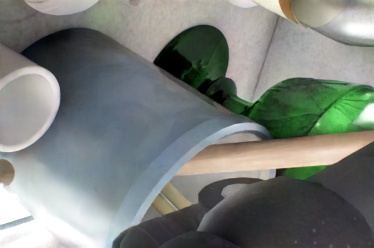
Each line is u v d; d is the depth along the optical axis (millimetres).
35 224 474
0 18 370
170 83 371
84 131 345
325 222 65
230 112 363
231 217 68
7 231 456
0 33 375
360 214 69
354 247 65
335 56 547
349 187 71
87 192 335
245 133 376
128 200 318
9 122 354
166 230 107
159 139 330
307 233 64
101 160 334
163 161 319
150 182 316
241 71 579
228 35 539
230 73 568
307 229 64
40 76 340
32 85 354
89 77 366
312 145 347
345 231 66
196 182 435
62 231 357
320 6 357
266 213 66
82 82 364
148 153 326
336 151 344
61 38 396
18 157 369
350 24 533
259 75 603
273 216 66
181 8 481
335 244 65
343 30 538
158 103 349
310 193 68
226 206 70
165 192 411
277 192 69
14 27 381
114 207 324
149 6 455
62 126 353
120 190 324
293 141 351
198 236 66
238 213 68
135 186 318
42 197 360
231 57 558
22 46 392
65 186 344
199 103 356
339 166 75
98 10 423
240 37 553
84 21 419
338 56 545
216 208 72
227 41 542
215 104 366
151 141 330
